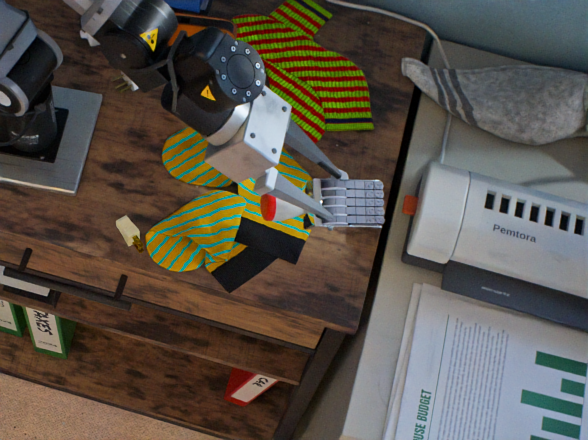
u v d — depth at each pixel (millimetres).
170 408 1736
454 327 1131
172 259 1145
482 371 1111
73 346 1779
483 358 1117
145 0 897
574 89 1192
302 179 1186
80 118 1209
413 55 1256
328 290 1135
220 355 1421
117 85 1231
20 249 1256
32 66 1063
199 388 1749
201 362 1767
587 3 1178
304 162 1197
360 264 1147
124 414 1853
